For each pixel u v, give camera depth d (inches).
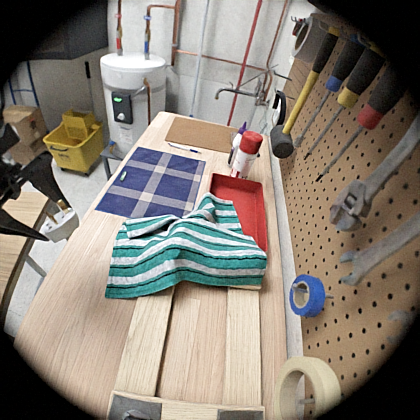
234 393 12.86
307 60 19.72
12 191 10.01
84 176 70.52
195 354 14.79
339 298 10.98
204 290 18.21
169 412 11.08
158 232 20.63
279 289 19.38
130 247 19.07
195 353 14.84
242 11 43.43
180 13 45.39
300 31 19.70
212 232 19.61
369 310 8.69
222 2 42.49
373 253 7.38
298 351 14.54
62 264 17.40
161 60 47.91
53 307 14.99
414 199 7.61
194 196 25.58
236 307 16.98
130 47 52.64
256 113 57.94
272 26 44.85
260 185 26.49
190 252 16.53
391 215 8.77
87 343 13.92
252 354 14.75
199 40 49.71
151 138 32.48
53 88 63.50
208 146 33.39
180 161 29.73
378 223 9.49
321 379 7.97
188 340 15.37
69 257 17.95
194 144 33.10
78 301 15.72
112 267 17.97
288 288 18.90
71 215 11.23
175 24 45.93
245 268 16.67
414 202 7.59
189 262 16.92
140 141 31.47
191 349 14.98
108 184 24.58
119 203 22.91
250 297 17.73
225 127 38.71
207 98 60.84
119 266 18.12
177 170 28.29
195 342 15.35
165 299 16.49
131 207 22.83
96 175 71.78
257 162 32.90
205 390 13.29
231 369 13.88
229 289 17.93
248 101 59.69
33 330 13.51
